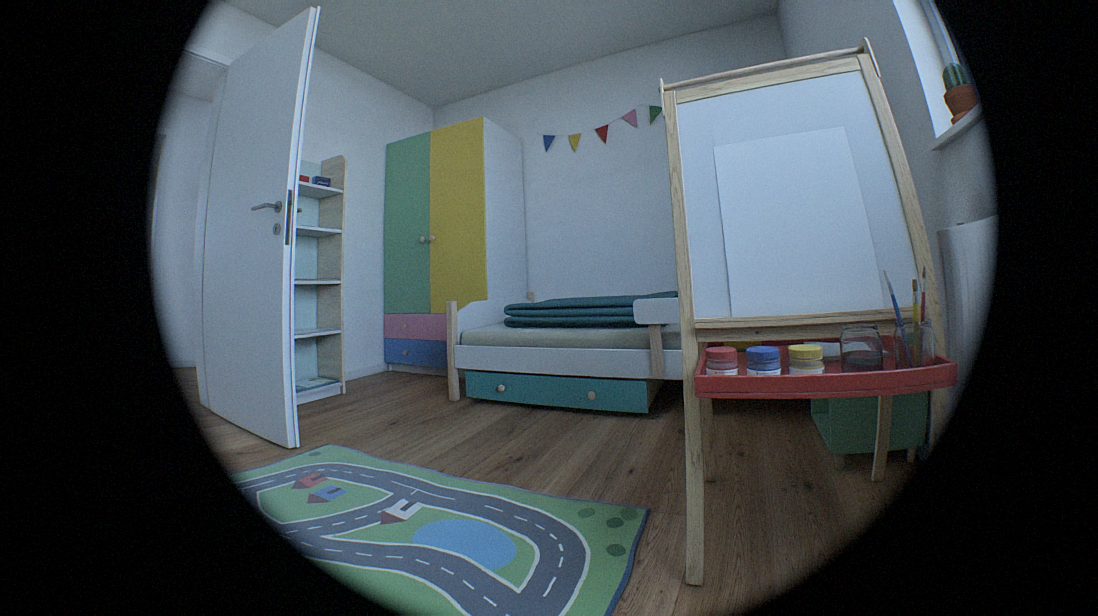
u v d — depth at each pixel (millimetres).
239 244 1572
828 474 975
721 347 705
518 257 2913
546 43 2752
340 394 2134
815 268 731
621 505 962
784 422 1409
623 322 1875
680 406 1736
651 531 842
